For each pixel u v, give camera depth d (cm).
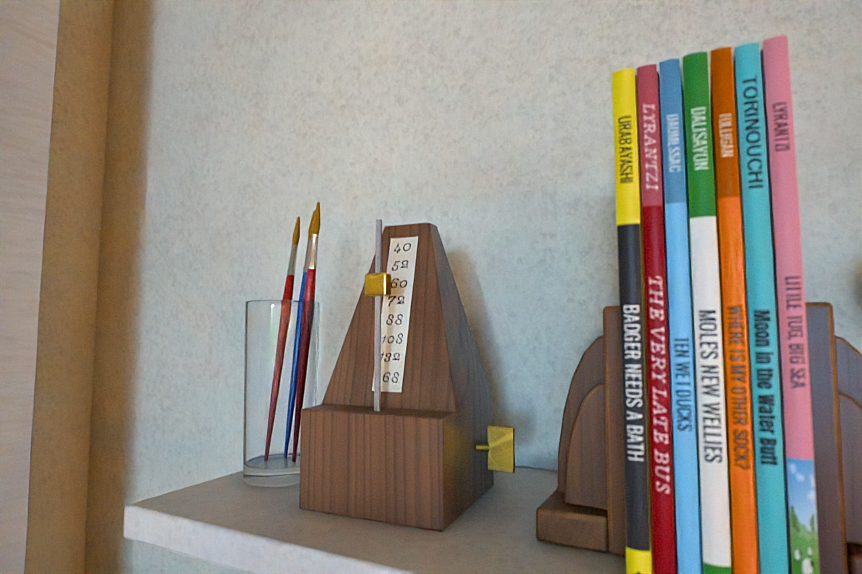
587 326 48.5
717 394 22.8
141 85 81.4
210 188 72.6
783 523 21.5
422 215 57.2
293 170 66.0
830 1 41.9
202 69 75.3
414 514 34.6
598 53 50.0
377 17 62.0
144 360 76.1
